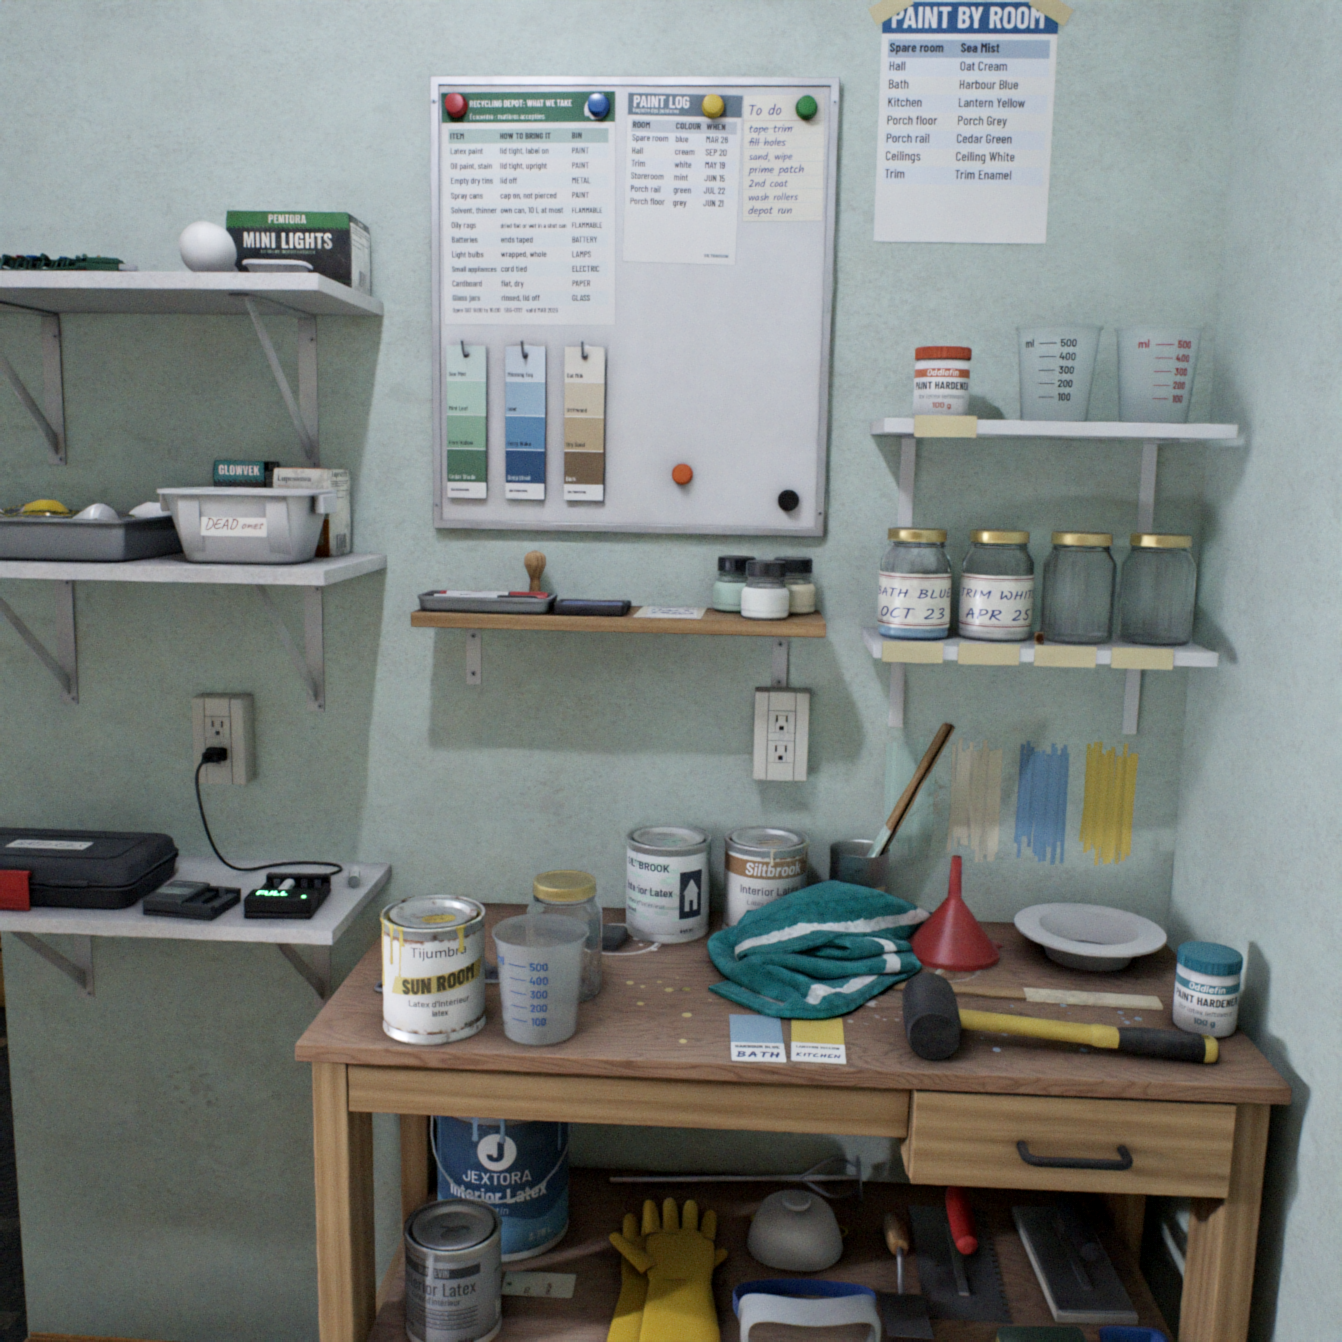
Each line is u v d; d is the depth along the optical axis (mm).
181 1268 1879
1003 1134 1301
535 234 1616
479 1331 1435
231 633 1730
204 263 1426
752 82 1571
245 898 1538
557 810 1741
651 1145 1807
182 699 1748
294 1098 1828
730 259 1607
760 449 1641
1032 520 1646
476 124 1600
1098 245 1591
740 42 1579
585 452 1643
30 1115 1856
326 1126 1362
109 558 1477
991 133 1577
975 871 1720
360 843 1764
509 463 1651
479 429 1646
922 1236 1660
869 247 1607
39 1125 1858
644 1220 1648
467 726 1730
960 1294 1543
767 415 1634
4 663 1755
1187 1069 1309
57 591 1731
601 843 1744
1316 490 1305
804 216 1594
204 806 1769
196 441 1693
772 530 1652
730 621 1553
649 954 1589
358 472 1687
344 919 1556
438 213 1617
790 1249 1586
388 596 1710
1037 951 1622
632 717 1715
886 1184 1783
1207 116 1561
